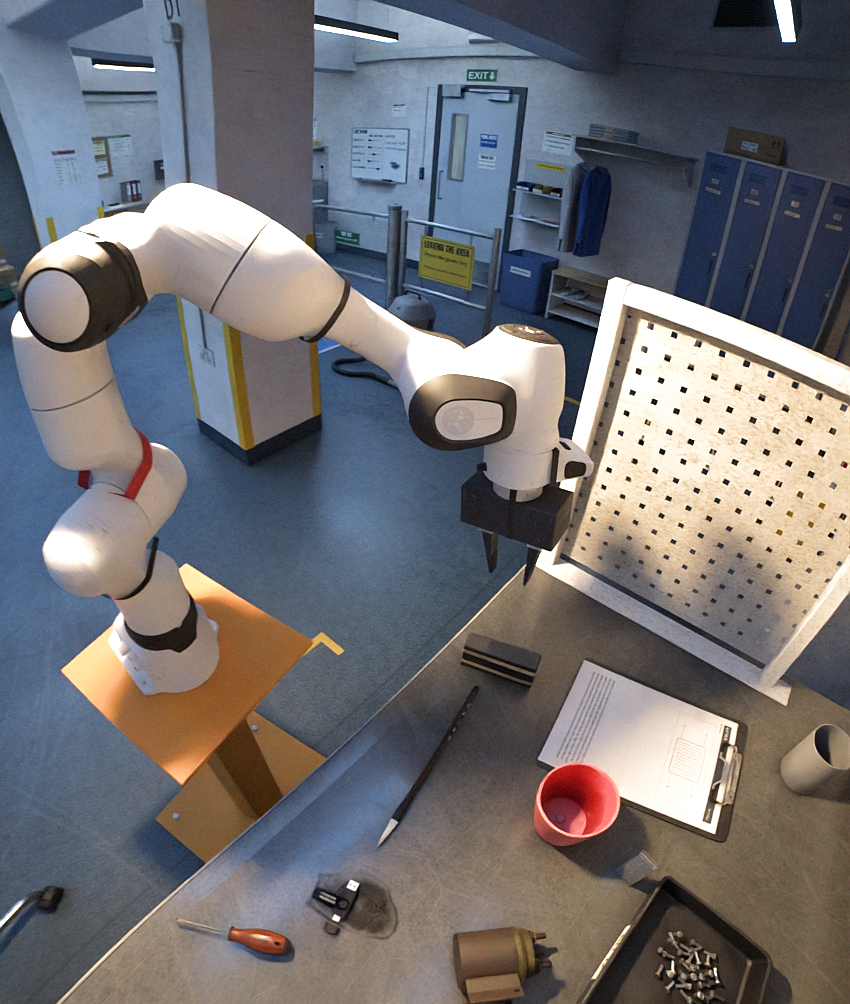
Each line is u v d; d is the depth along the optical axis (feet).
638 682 2.746
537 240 15.578
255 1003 1.457
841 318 10.921
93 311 1.245
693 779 2.271
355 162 18.200
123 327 13.666
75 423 1.629
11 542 6.763
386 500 8.242
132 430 1.925
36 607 5.916
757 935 1.683
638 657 2.893
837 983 1.568
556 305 15.764
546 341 1.739
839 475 2.071
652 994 1.529
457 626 6.433
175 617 2.389
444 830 2.087
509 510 2.101
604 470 2.955
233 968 1.533
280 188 6.627
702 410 2.414
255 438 8.553
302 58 5.676
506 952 1.513
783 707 2.598
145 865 3.800
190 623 2.499
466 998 1.496
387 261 12.512
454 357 1.799
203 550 7.091
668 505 2.782
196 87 5.206
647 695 2.676
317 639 6.119
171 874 3.784
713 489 2.560
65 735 4.651
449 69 14.039
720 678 2.775
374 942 1.671
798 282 10.195
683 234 12.672
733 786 2.223
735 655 2.891
